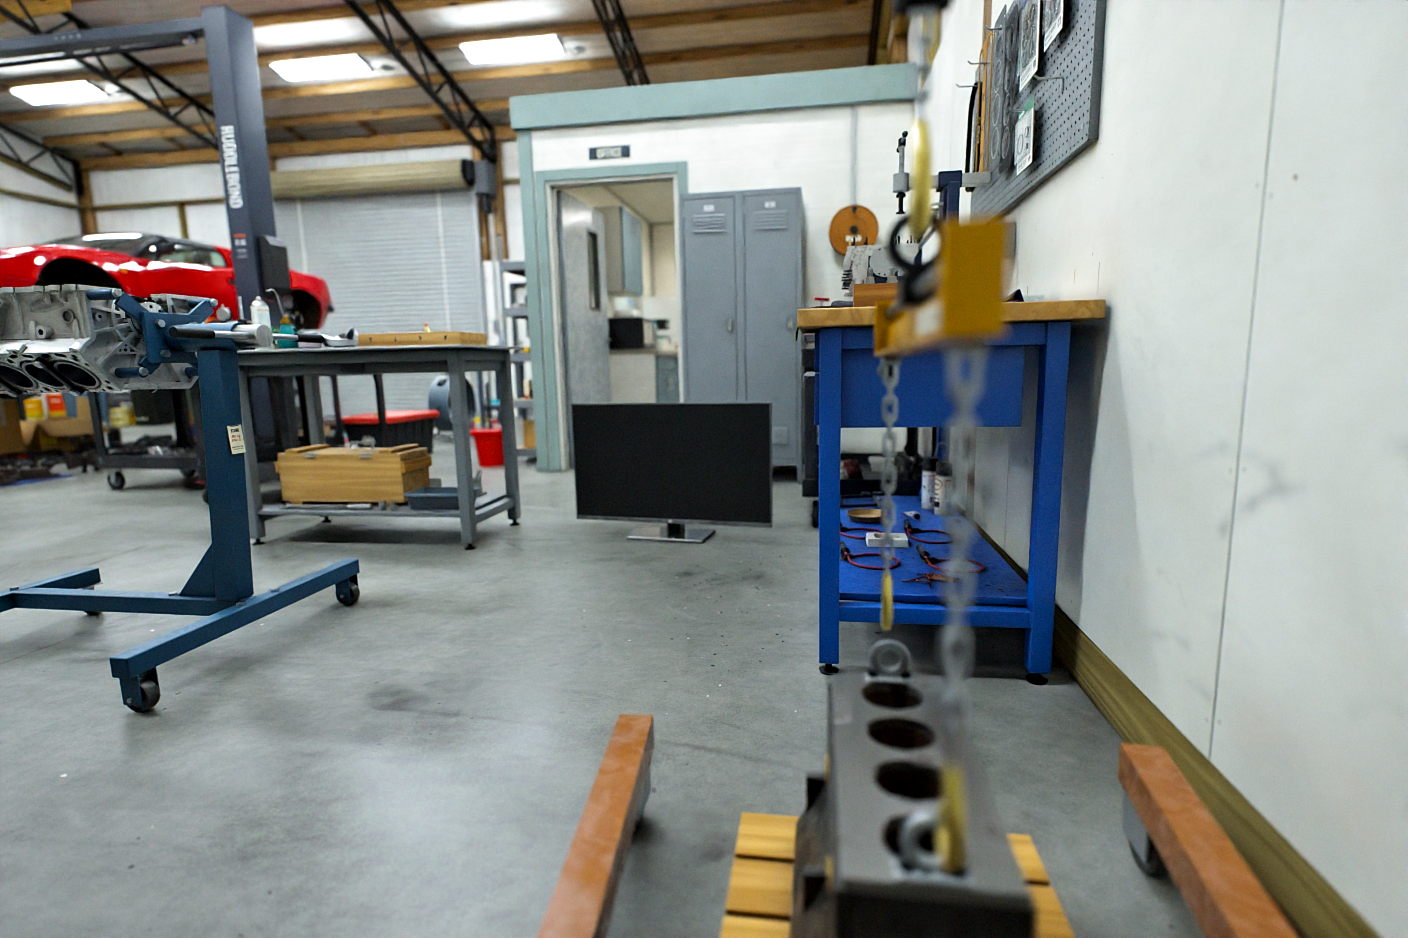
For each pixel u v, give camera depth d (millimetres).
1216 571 1063
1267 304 943
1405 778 720
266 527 3483
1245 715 990
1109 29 1460
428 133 10161
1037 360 1934
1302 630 874
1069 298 1688
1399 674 728
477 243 10228
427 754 1400
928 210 626
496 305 10408
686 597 2304
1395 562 733
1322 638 839
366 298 10663
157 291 5967
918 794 736
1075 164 1651
